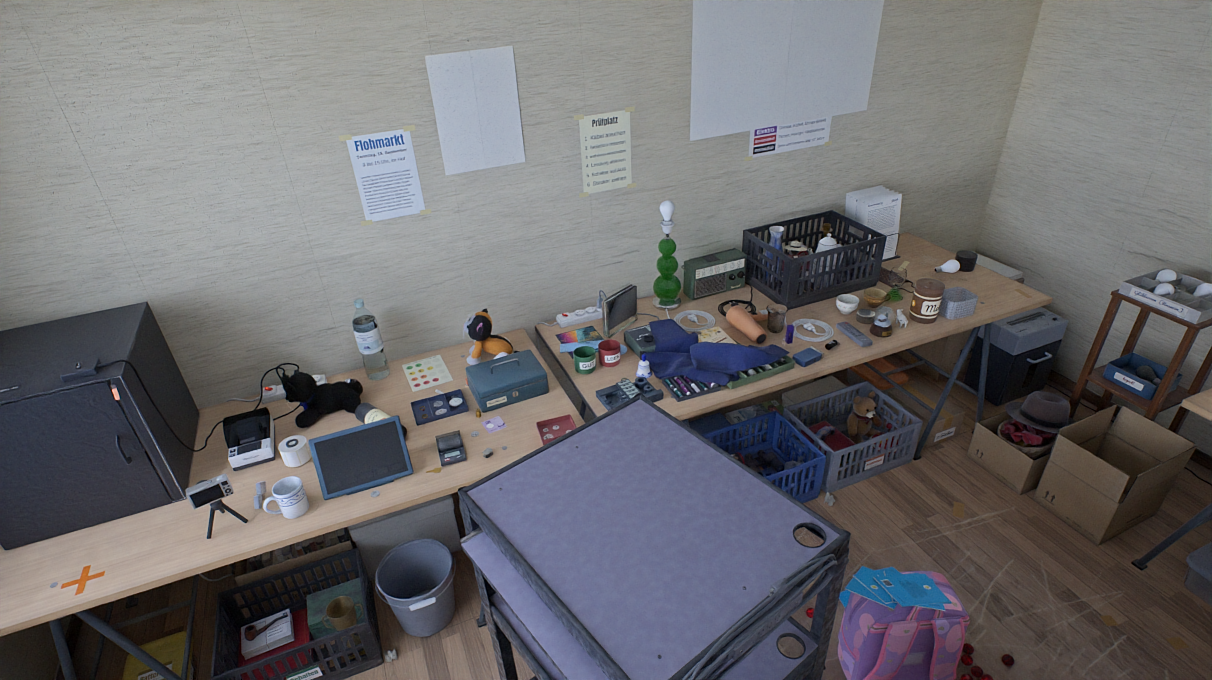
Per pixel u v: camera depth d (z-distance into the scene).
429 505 2.560
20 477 1.782
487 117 2.350
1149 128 2.803
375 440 2.002
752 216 3.018
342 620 2.212
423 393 2.409
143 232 2.111
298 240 2.305
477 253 2.586
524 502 1.510
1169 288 2.560
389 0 2.068
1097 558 2.548
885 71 2.919
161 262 2.172
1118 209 2.994
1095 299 3.188
